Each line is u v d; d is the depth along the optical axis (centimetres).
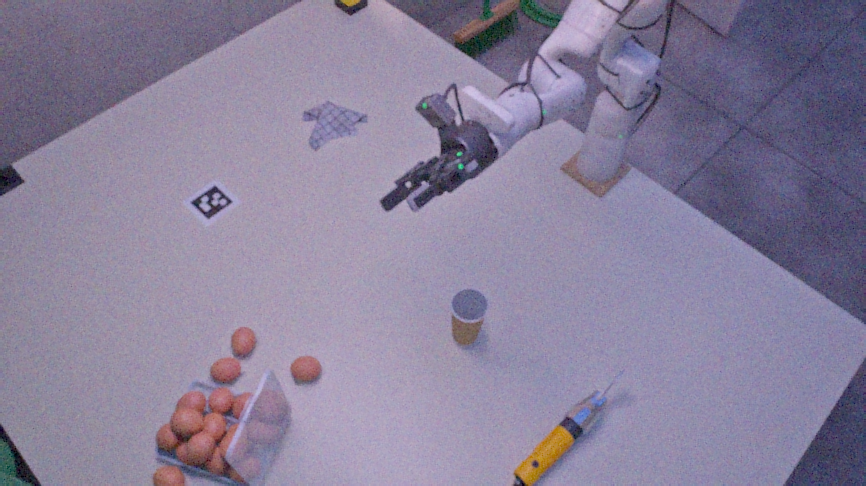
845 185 246.9
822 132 261.9
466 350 124.2
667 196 146.1
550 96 94.9
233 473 106.1
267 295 129.4
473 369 122.1
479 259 135.5
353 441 114.1
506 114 86.7
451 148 91.1
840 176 249.3
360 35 172.9
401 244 137.0
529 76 95.3
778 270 136.2
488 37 282.9
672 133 258.9
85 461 110.7
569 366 123.0
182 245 135.2
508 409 118.1
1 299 127.1
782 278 135.1
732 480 112.2
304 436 114.3
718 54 286.0
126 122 153.6
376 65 166.7
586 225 141.0
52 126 188.2
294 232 137.8
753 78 278.3
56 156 147.3
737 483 111.9
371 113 157.4
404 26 175.4
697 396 120.4
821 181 247.7
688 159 251.7
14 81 171.8
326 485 109.9
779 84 276.8
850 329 129.0
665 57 283.8
